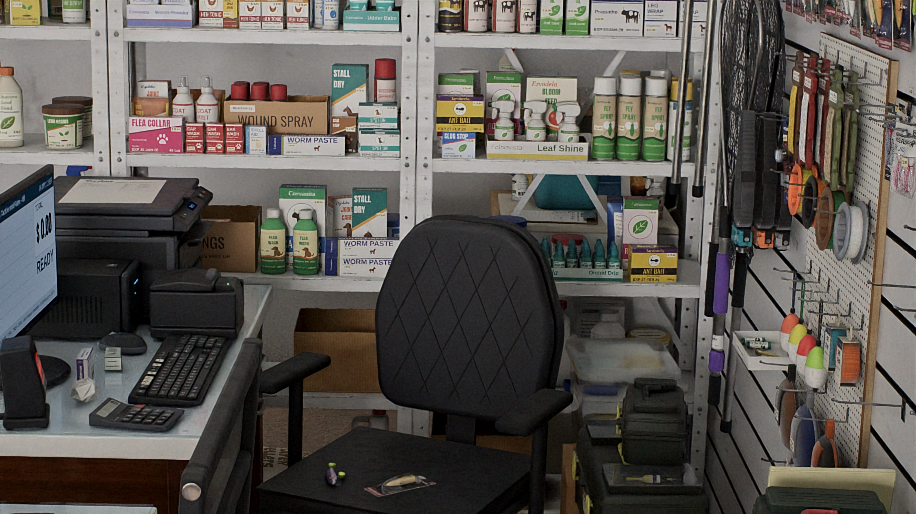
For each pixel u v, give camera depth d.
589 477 3.398
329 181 5.570
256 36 4.001
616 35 4.022
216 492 1.762
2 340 3.111
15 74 5.487
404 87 4.026
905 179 2.216
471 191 5.579
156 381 3.216
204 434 1.624
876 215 2.600
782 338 3.079
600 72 5.490
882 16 2.477
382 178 5.568
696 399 4.206
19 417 2.975
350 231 4.332
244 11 4.007
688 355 4.492
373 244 4.142
